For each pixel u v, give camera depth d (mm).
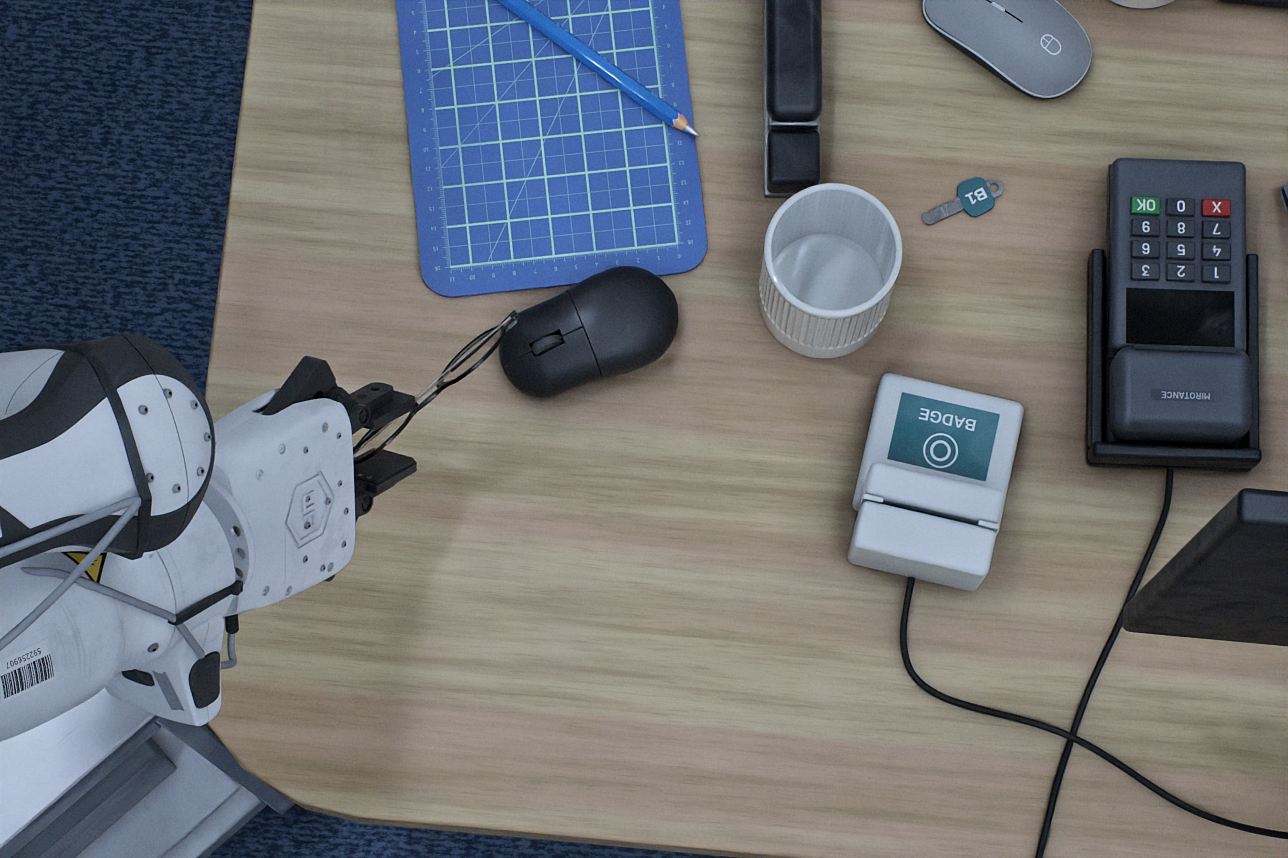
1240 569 1344
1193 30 1810
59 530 1280
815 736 1716
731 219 1784
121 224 2554
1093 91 1801
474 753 1714
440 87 1799
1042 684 1723
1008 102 1800
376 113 1799
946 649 1727
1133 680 1723
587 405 1759
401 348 1767
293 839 2440
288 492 1526
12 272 2545
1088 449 1743
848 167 1791
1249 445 1727
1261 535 1265
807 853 1702
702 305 1772
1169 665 1725
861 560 1715
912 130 1796
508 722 1718
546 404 1759
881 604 1733
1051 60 1783
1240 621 1478
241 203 1786
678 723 1718
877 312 1703
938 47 1808
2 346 2531
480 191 1785
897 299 1773
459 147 1791
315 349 1767
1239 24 1810
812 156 1761
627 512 1745
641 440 1755
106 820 2261
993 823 1705
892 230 1678
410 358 1765
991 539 1679
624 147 1791
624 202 1783
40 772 1774
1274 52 1807
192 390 1342
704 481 1749
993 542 1680
